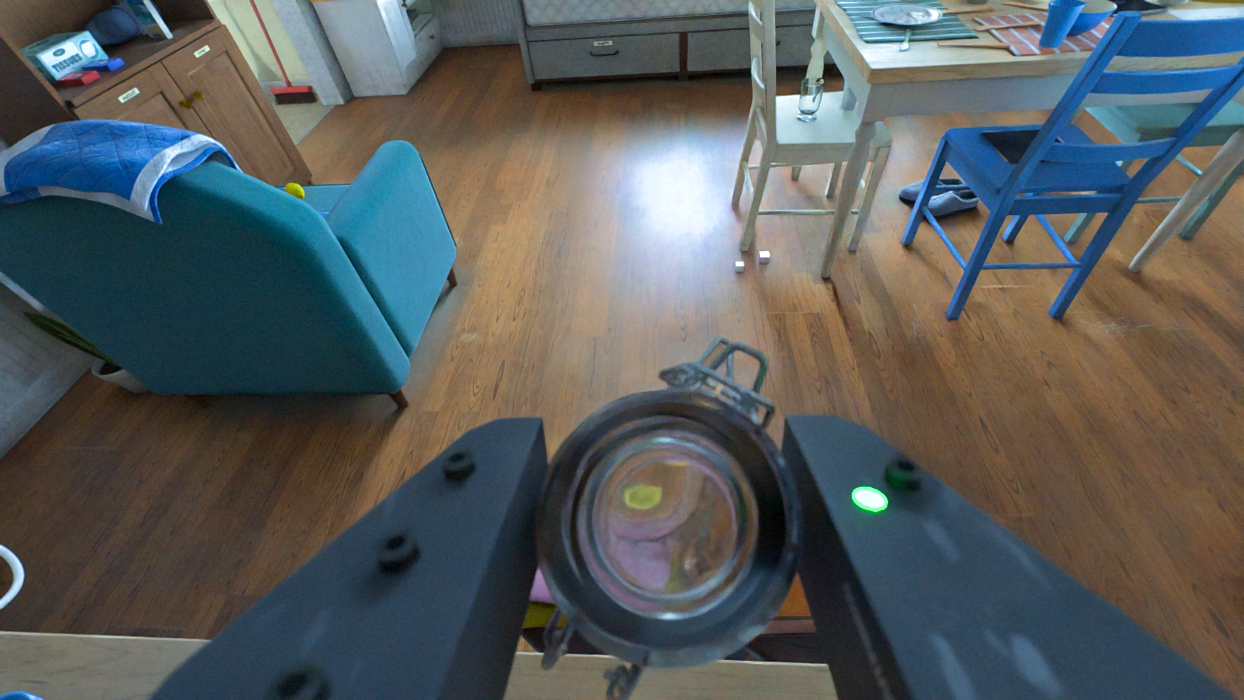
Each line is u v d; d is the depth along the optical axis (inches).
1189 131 50.31
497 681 3.09
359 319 53.06
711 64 123.83
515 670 14.49
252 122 88.06
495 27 153.71
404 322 61.80
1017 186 56.52
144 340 54.87
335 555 3.07
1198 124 49.66
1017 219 76.56
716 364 4.14
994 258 77.18
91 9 74.23
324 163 112.27
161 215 42.47
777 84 123.98
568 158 106.47
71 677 15.13
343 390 60.09
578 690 14.07
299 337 53.30
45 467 63.27
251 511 57.41
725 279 78.07
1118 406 58.95
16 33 65.67
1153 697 2.16
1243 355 62.49
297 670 2.29
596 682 14.17
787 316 72.00
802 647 23.93
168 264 46.52
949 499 3.30
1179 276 72.10
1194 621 44.39
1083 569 47.73
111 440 65.38
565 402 64.59
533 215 93.20
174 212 42.19
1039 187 58.25
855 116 72.40
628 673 4.15
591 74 126.82
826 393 62.85
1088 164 60.50
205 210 42.17
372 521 3.32
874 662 2.57
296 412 66.39
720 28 118.06
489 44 156.99
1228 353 62.83
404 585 2.84
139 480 61.11
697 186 96.02
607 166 103.20
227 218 42.71
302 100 133.79
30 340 68.00
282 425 65.15
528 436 4.14
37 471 62.95
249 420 66.05
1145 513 50.75
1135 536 49.37
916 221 77.47
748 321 71.86
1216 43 42.88
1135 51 44.16
